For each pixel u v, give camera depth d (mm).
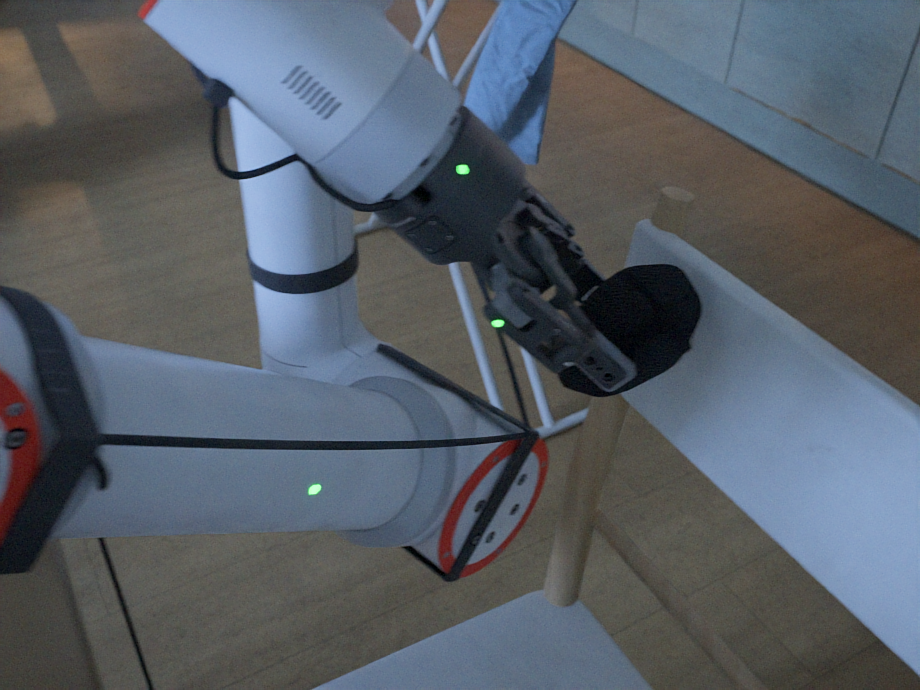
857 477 498
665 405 621
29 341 348
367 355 692
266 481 466
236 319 1868
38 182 2285
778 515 553
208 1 401
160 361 429
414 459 576
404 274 2010
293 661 1265
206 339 1814
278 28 410
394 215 471
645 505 1502
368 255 2065
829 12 2131
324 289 656
